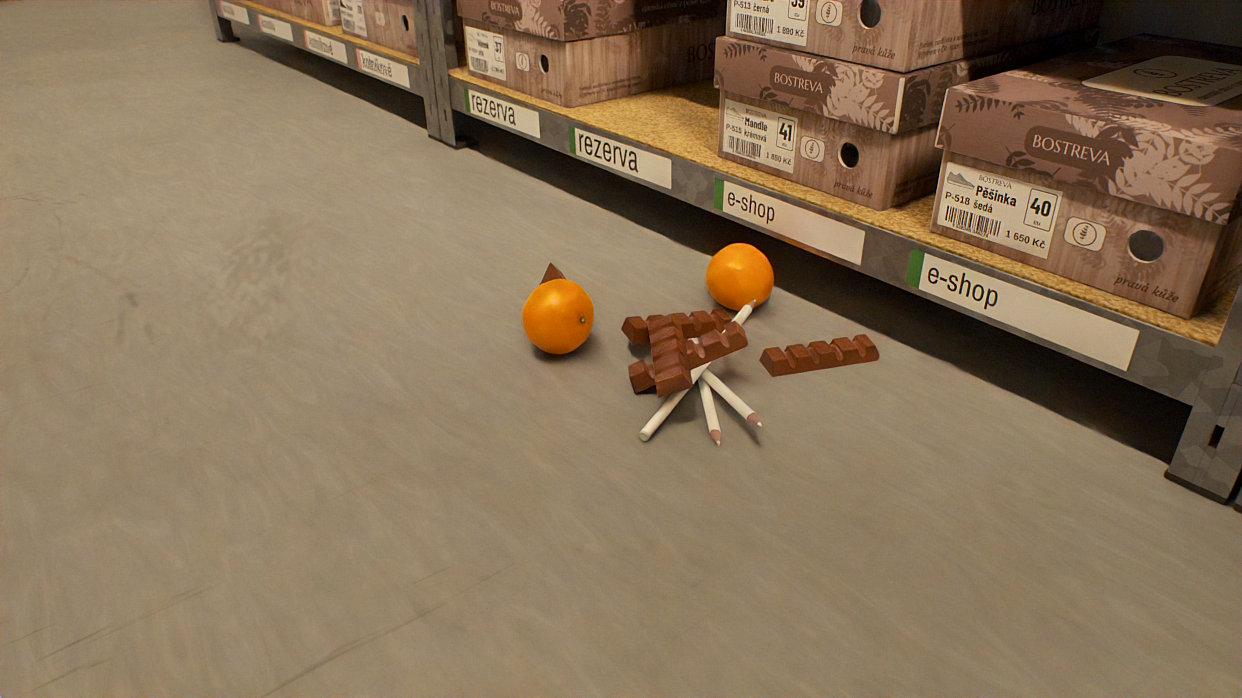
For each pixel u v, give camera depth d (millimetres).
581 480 565
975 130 605
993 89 609
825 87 697
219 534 523
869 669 434
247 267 855
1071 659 438
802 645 448
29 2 2391
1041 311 593
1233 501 542
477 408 638
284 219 965
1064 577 487
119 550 511
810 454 587
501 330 740
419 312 770
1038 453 586
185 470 577
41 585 487
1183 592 476
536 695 422
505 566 498
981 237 632
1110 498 545
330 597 478
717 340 639
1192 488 549
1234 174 490
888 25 643
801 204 731
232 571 496
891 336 727
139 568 498
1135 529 521
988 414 627
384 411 636
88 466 581
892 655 441
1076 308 572
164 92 1476
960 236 646
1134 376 557
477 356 703
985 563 497
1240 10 772
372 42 1322
